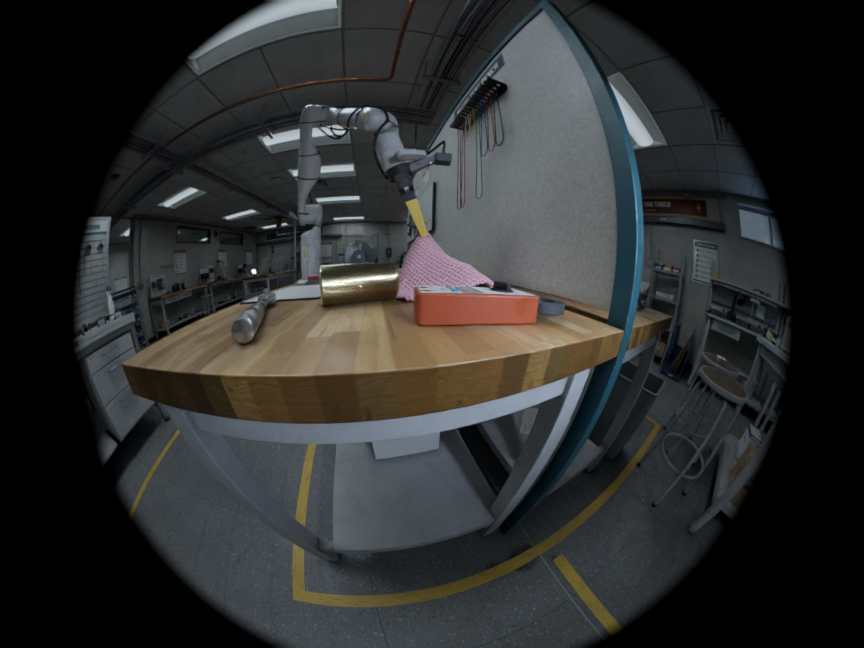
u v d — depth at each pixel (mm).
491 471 803
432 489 546
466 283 375
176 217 1564
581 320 269
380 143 362
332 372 120
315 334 183
